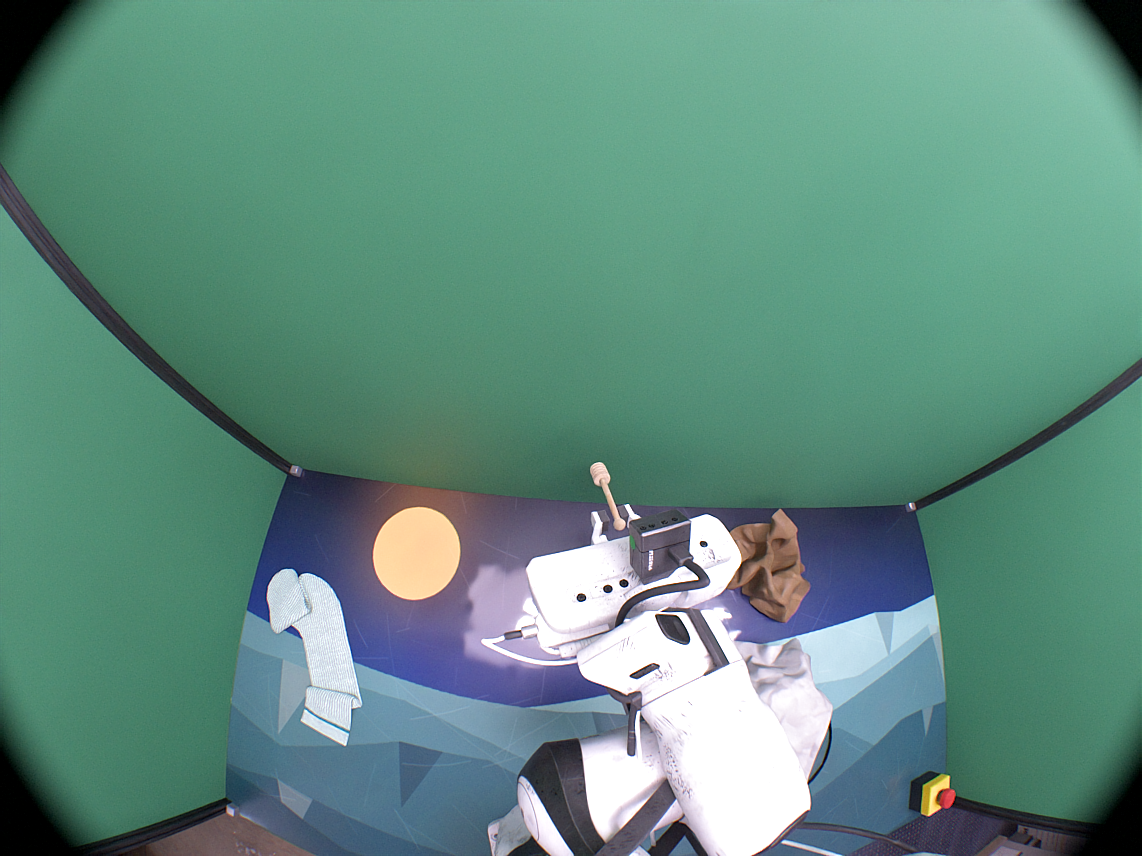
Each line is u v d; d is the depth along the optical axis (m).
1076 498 0.216
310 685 0.387
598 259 0.194
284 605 0.435
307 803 0.270
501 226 0.176
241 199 0.136
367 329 0.250
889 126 0.093
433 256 0.193
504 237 0.183
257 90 0.085
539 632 0.244
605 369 0.285
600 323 0.240
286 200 0.145
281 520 0.530
